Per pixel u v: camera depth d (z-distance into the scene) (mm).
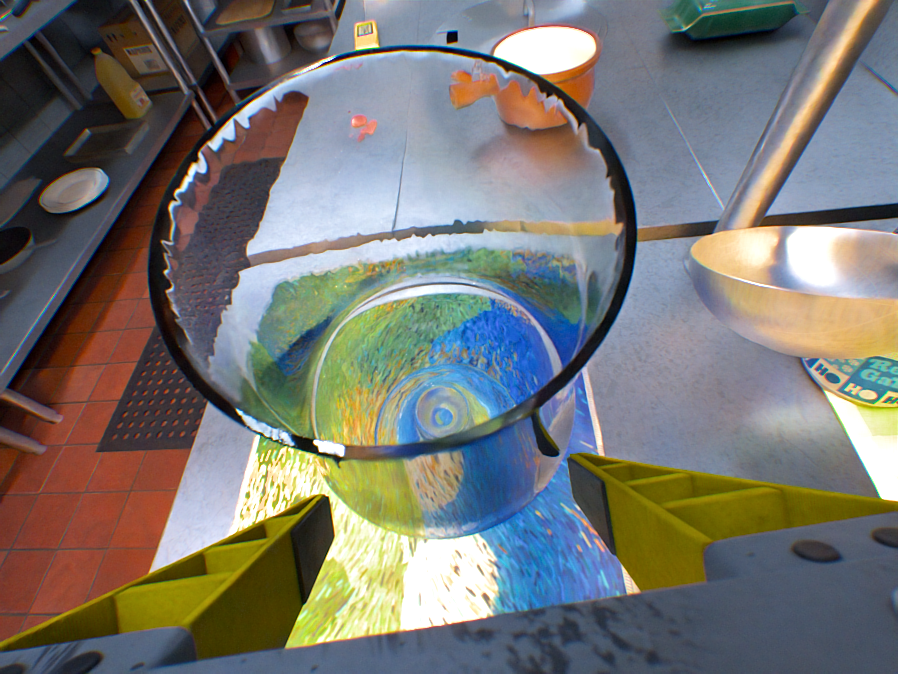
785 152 258
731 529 73
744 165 419
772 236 206
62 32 2380
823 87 227
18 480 1389
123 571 1182
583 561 247
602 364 320
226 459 319
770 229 205
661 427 288
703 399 295
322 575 262
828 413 278
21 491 1365
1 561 1245
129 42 2341
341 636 243
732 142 440
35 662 56
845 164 401
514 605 240
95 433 1450
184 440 1380
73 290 1890
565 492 270
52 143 2172
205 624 62
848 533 55
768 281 206
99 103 2372
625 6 650
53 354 1686
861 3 198
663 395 300
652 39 582
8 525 1306
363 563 263
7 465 1428
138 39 2329
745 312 157
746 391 294
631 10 639
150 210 2159
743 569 52
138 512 1271
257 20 2171
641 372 312
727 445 276
